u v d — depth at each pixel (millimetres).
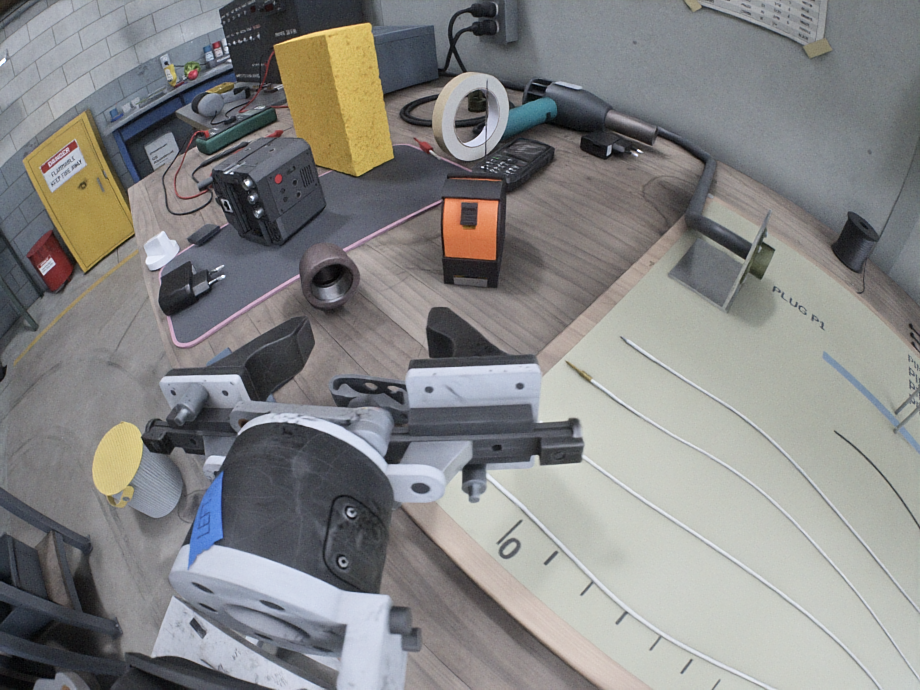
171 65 1817
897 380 211
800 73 292
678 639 145
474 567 185
